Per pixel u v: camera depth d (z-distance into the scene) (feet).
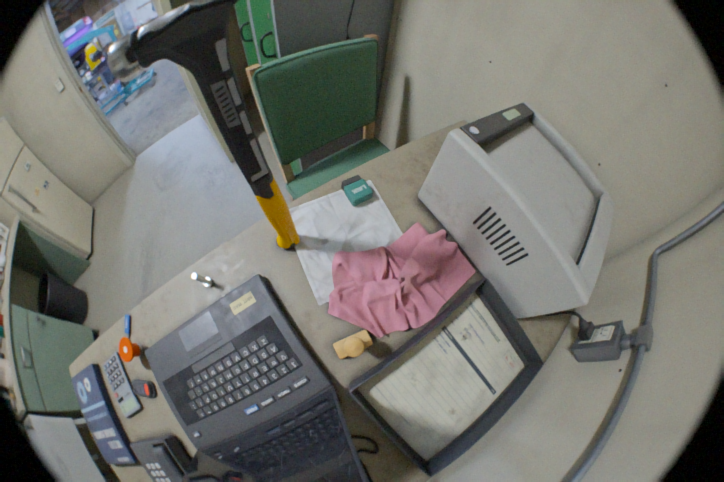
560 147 1.226
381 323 1.232
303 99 1.867
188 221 4.017
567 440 0.433
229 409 0.898
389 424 0.979
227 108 0.485
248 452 0.653
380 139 3.851
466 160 1.019
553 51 0.927
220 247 1.362
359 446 0.926
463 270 1.399
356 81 2.074
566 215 0.990
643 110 0.504
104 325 2.753
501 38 1.227
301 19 1.514
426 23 1.693
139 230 3.821
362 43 1.748
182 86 6.425
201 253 3.771
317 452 0.567
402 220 1.525
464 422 0.974
